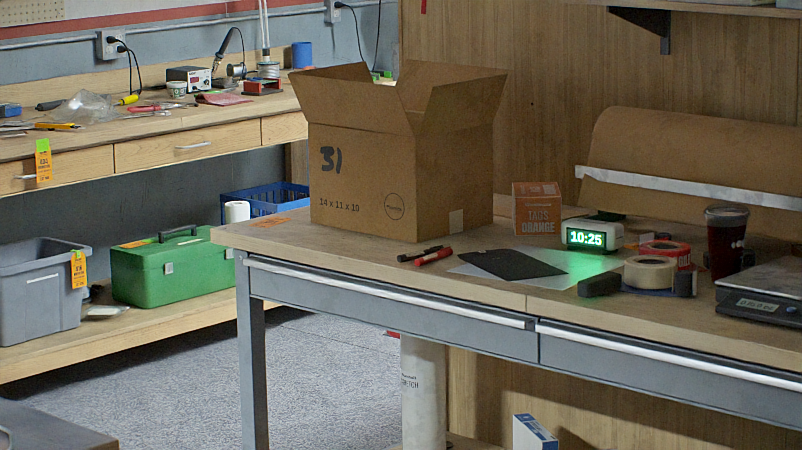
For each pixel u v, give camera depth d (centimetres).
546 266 385.1
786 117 400.3
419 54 475.4
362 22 751.5
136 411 572.6
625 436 449.2
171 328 614.3
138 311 618.1
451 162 414.4
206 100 626.5
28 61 628.2
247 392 436.7
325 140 424.4
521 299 363.6
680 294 357.2
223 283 643.7
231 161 707.2
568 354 362.9
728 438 427.1
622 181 405.0
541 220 414.1
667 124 400.8
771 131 383.8
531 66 449.3
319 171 427.8
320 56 735.9
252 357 433.5
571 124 443.7
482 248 403.4
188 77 649.5
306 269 412.3
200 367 618.9
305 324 670.9
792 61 396.6
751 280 350.3
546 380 464.4
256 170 718.0
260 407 438.0
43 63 633.1
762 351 324.8
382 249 404.2
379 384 596.5
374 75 676.4
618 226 394.7
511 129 457.6
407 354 459.5
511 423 475.8
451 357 487.0
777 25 397.7
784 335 330.3
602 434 454.4
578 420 459.2
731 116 410.5
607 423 452.6
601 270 381.4
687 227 420.8
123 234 671.5
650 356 344.6
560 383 461.3
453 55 467.0
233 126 622.2
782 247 399.2
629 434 448.2
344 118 416.5
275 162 725.3
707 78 413.2
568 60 440.7
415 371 459.3
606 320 349.1
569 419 461.3
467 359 482.9
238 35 700.5
